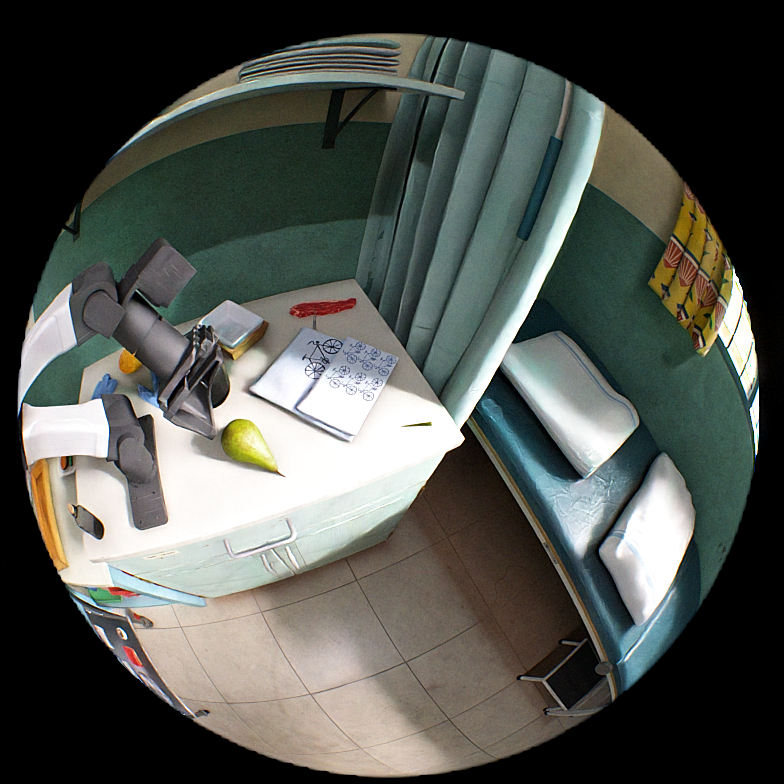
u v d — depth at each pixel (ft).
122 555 1.059
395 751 2.019
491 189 1.161
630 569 1.649
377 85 0.752
